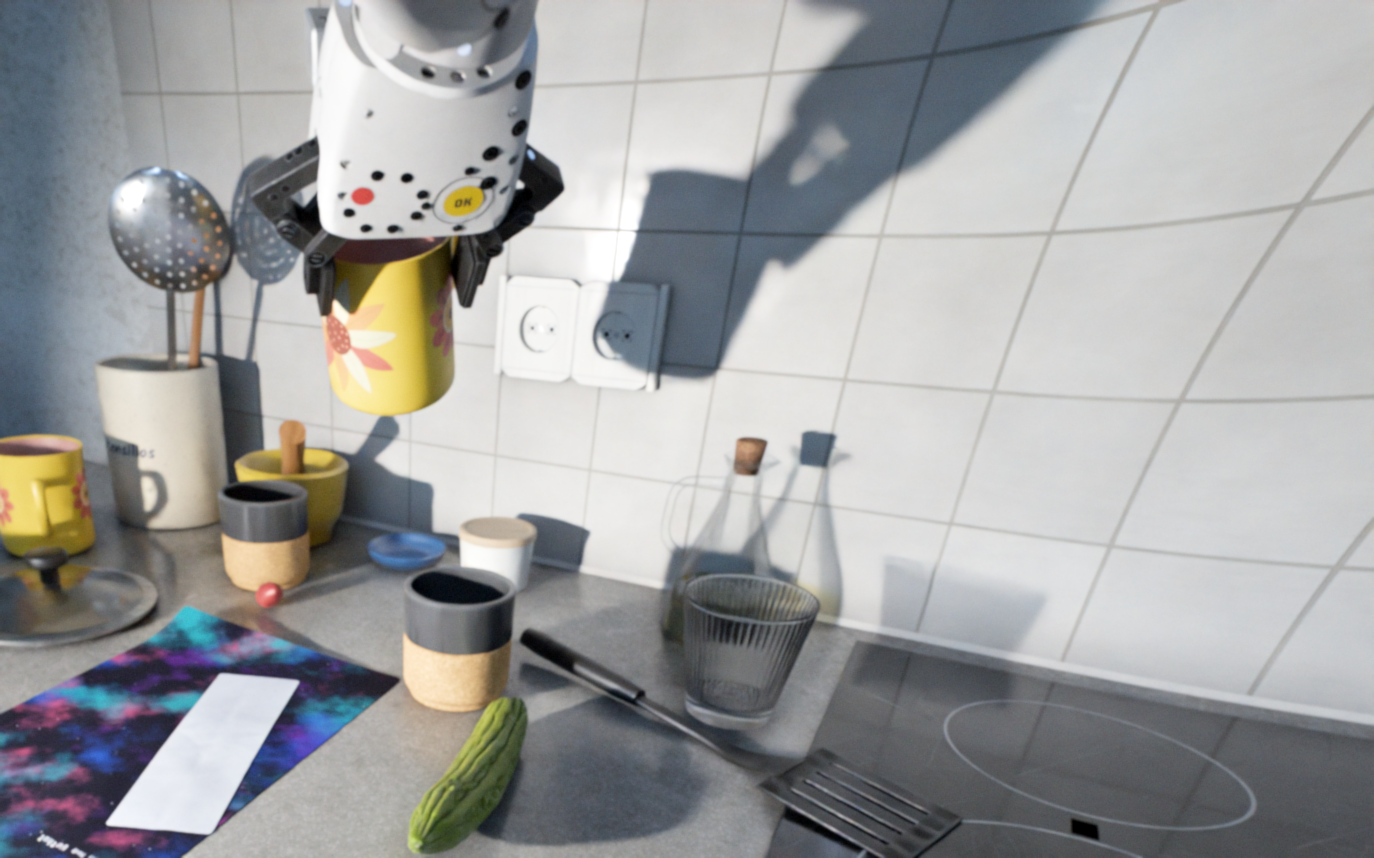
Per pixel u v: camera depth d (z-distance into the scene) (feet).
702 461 2.672
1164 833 1.773
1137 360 2.131
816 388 2.454
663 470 2.739
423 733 2.052
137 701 2.146
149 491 3.183
